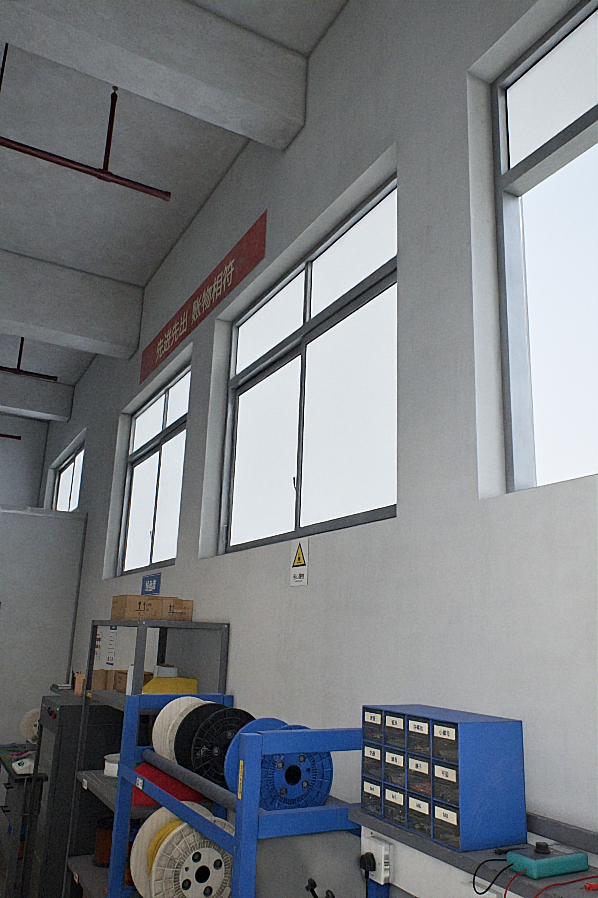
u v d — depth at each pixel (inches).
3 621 249.58
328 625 104.38
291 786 87.15
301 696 108.15
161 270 227.48
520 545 73.40
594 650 63.63
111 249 221.20
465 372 85.50
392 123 110.36
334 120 129.32
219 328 172.11
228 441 165.43
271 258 146.09
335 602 103.64
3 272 222.42
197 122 164.83
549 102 88.06
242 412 164.29
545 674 68.04
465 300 87.62
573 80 84.96
